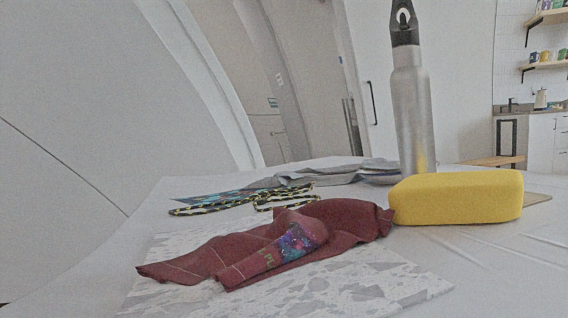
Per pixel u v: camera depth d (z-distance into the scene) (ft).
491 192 1.259
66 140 5.694
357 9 8.369
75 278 1.147
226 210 2.197
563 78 13.456
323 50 13.595
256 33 14.122
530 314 0.736
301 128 14.582
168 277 1.061
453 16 9.925
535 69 12.419
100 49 5.605
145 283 1.081
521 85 12.337
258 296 0.918
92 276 1.167
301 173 3.245
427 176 1.556
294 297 0.892
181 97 5.905
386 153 10.260
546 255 1.018
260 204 2.186
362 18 8.463
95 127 5.720
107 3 5.578
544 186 1.899
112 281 1.129
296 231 1.101
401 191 1.338
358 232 1.312
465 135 11.889
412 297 0.834
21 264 6.010
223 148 6.319
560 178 2.086
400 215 1.388
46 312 0.936
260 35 13.858
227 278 0.940
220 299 0.926
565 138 12.418
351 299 0.853
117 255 1.381
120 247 1.483
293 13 12.913
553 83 13.243
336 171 3.159
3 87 5.511
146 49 5.712
